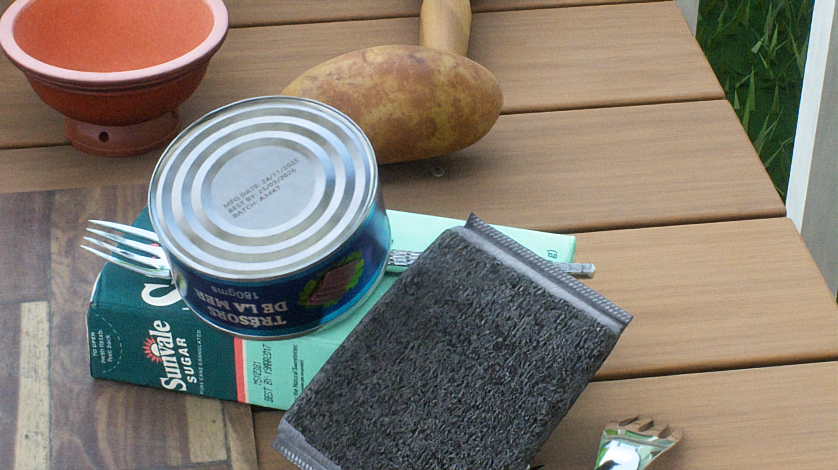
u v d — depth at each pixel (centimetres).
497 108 87.1
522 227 85.2
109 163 89.1
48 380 76.1
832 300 81.1
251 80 95.2
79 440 73.3
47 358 77.2
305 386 73.4
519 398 69.0
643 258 83.4
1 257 82.8
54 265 82.3
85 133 89.4
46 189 87.3
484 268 70.9
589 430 74.2
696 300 81.0
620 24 100.1
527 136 91.3
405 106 84.9
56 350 77.7
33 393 75.5
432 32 94.5
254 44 98.1
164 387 75.3
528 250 71.4
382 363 70.1
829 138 130.7
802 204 134.0
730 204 86.8
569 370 69.1
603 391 76.1
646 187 87.8
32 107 93.0
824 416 75.0
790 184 136.3
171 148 73.1
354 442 69.3
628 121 92.4
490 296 70.4
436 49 86.8
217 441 73.3
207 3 90.2
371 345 70.4
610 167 89.2
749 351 78.2
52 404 74.9
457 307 70.4
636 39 98.9
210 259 69.8
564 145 90.6
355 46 98.0
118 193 86.8
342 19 100.7
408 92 84.8
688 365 77.6
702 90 94.8
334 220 70.2
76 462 72.2
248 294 69.7
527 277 70.6
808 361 78.3
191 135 73.4
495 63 96.8
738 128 92.0
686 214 86.1
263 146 72.7
